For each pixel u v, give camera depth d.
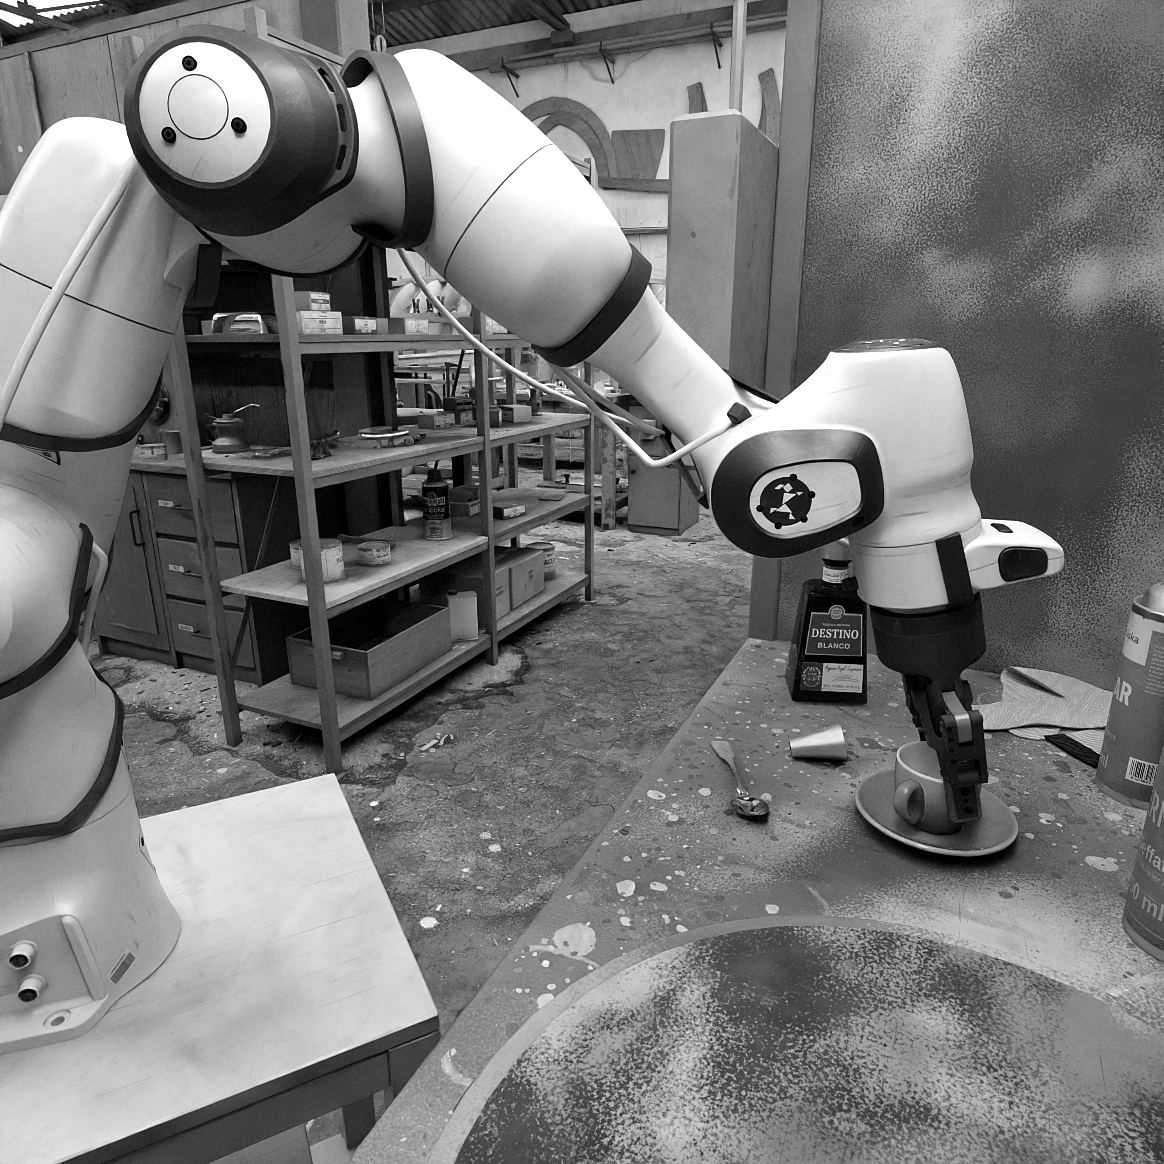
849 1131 0.318
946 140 0.822
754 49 10.840
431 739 2.531
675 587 4.043
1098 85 0.759
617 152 11.965
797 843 0.625
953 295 0.856
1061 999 0.381
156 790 2.252
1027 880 0.582
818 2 0.827
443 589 3.121
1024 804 0.676
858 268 0.888
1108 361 0.813
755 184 0.818
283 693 2.531
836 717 0.830
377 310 2.852
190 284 0.538
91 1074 0.549
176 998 0.611
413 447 2.530
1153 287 0.782
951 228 0.840
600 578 4.195
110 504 0.591
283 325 1.949
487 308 0.521
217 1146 0.542
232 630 2.832
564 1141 0.315
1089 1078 0.341
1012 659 0.928
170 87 0.410
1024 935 0.529
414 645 2.658
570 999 0.386
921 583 0.538
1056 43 0.764
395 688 2.564
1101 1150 0.311
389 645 2.530
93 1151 0.500
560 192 0.483
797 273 0.905
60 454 0.536
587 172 3.257
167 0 12.200
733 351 0.822
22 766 0.548
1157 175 0.758
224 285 3.095
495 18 12.075
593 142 12.052
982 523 0.575
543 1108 0.328
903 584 0.544
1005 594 0.913
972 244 0.836
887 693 0.885
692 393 0.623
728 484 0.530
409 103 0.463
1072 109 0.772
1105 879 0.583
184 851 0.785
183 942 0.668
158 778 2.313
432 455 2.549
